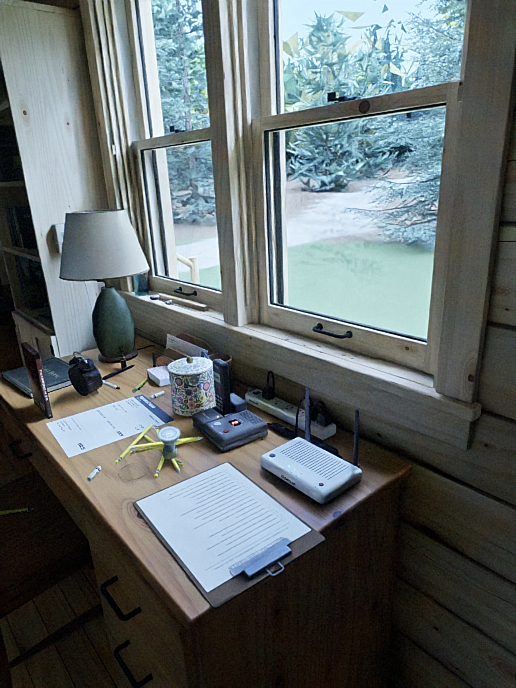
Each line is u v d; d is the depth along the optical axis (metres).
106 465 1.077
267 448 1.116
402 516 1.155
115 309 1.645
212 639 0.744
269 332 1.367
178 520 0.886
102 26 1.636
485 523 0.970
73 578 1.732
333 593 0.958
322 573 0.913
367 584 1.047
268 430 1.195
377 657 1.175
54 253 1.824
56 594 1.667
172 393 1.281
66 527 1.292
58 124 1.728
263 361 1.368
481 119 0.758
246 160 1.298
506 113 0.729
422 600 1.177
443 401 0.925
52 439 1.198
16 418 1.358
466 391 0.899
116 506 0.938
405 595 1.210
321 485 0.916
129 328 1.687
